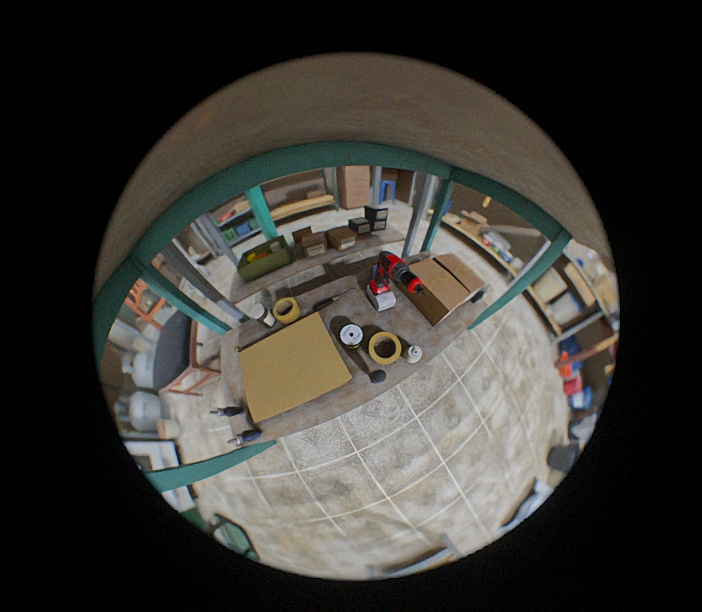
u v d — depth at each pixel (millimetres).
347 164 259
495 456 285
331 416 354
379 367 433
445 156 199
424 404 529
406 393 565
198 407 442
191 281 325
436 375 597
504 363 573
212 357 638
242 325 523
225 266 1201
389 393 570
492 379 538
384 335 441
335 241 726
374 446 443
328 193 1791
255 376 385
